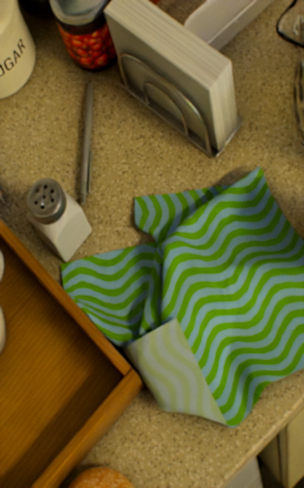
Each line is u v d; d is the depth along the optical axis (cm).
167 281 93.6
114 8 93.5
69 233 95.7
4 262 99.7
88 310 94.5
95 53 102.0
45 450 92.4
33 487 87.8
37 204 91.5
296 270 93.3
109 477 88.9
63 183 102.5
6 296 98.4
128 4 93.4
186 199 99.2
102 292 97.5
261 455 163.4
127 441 92.2
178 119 102.0
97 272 98.4
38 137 104.9
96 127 104.1
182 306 92.8
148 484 90.5
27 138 105.1
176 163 101.0
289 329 92.9
